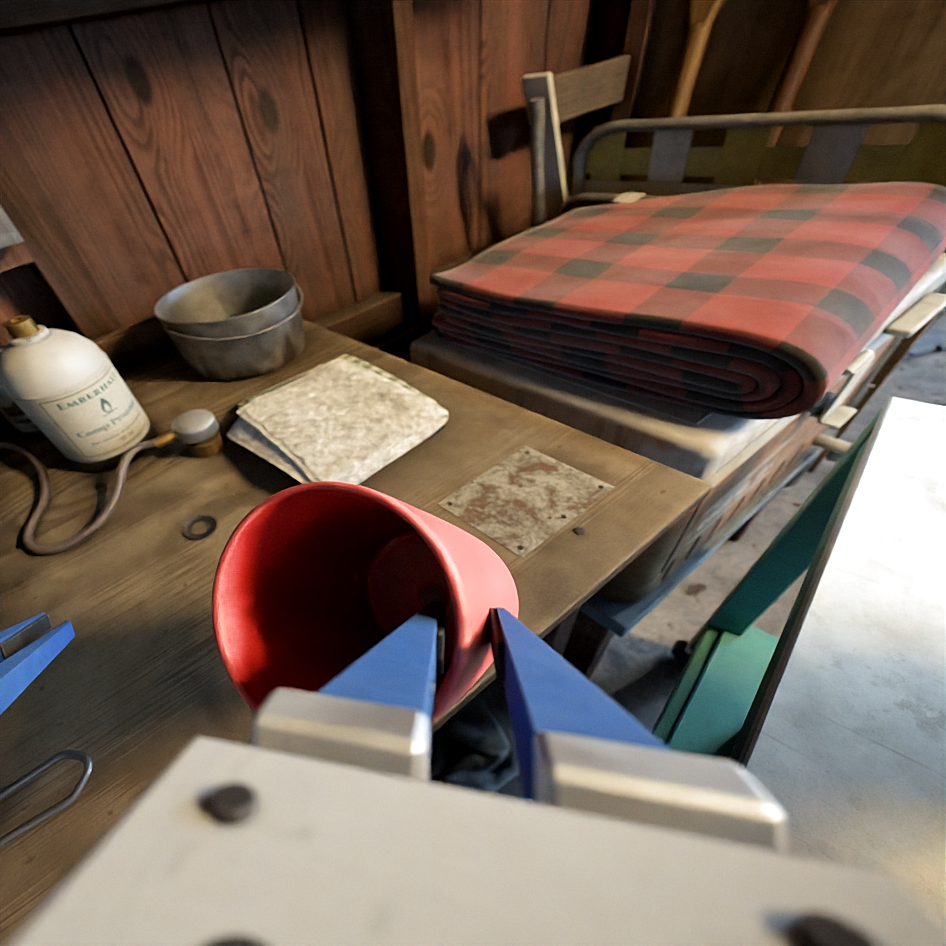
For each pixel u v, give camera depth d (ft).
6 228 1.814
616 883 0.177
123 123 2.224
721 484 1.753
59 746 1.042
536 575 1.164
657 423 1.554
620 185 3.079
